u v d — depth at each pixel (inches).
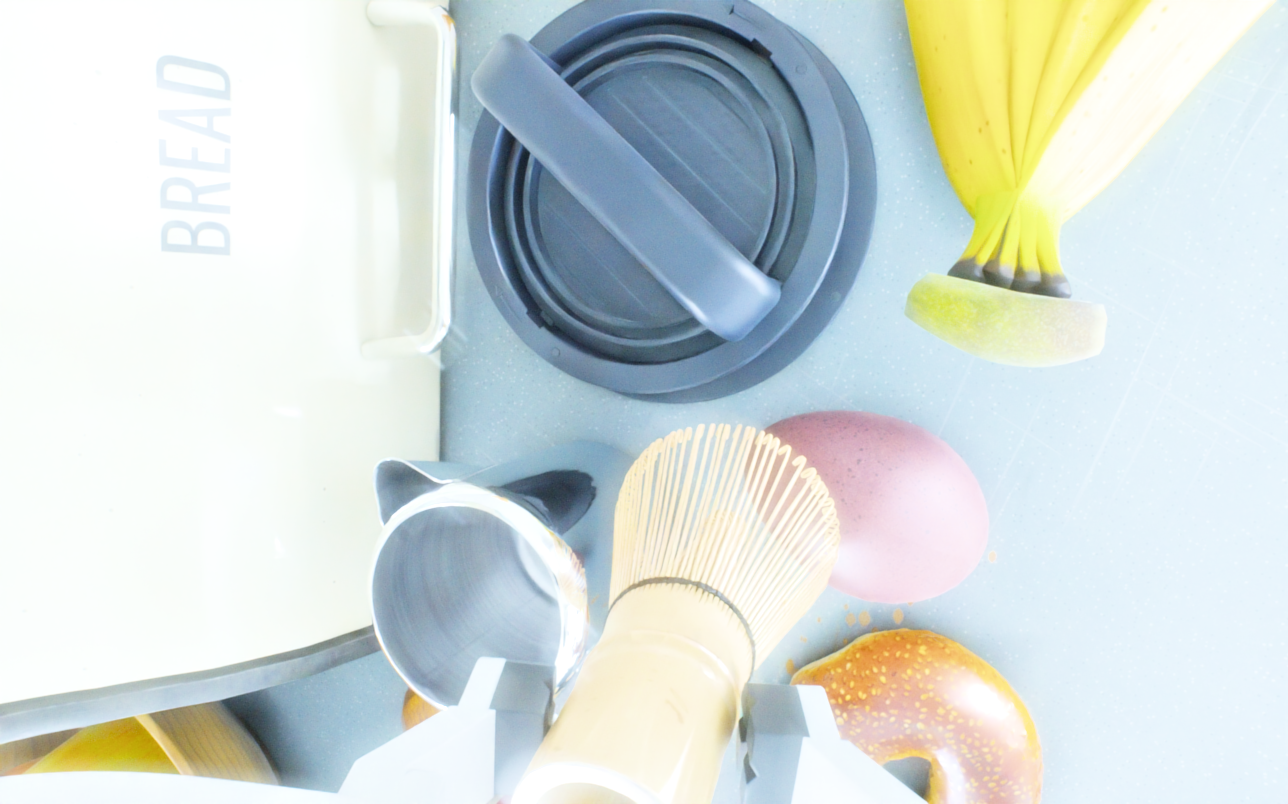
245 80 9.27
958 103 8.63
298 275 10.08
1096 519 9.98
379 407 11.37
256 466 10.06
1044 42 8.12
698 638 5.73
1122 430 9.75
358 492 11.26
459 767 4.77
